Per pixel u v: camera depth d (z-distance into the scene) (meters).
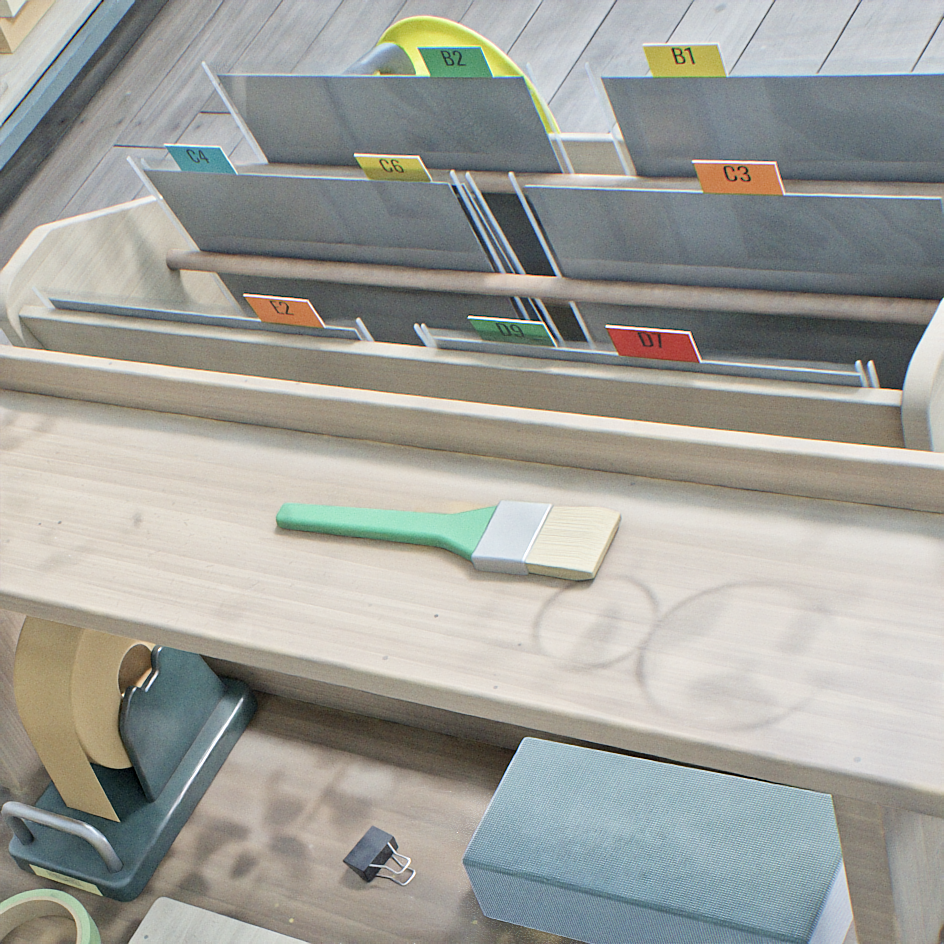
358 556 1.000
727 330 1.550
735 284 1.488
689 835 1.076
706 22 3.177
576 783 1.125
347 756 1.284
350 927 1.198
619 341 1.310
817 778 0.829
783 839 1.053
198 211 1.717
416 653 0.944
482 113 1.627
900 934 0.932
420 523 0.984
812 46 3.040
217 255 1.762
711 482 0.939
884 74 1.402
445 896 1.187
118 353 1.630
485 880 1.125
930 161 1.464
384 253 1.652
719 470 0.929
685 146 1.559
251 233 1.714
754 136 1.516
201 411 1.110
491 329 1.370
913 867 0.923
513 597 0.944
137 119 3.640
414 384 1.460
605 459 0.964
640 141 1.576
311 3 3.661
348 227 1.638
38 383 1.176
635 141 1.579
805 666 0.856
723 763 0.855
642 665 0.889
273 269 1.725
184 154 1.637
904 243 1.365
